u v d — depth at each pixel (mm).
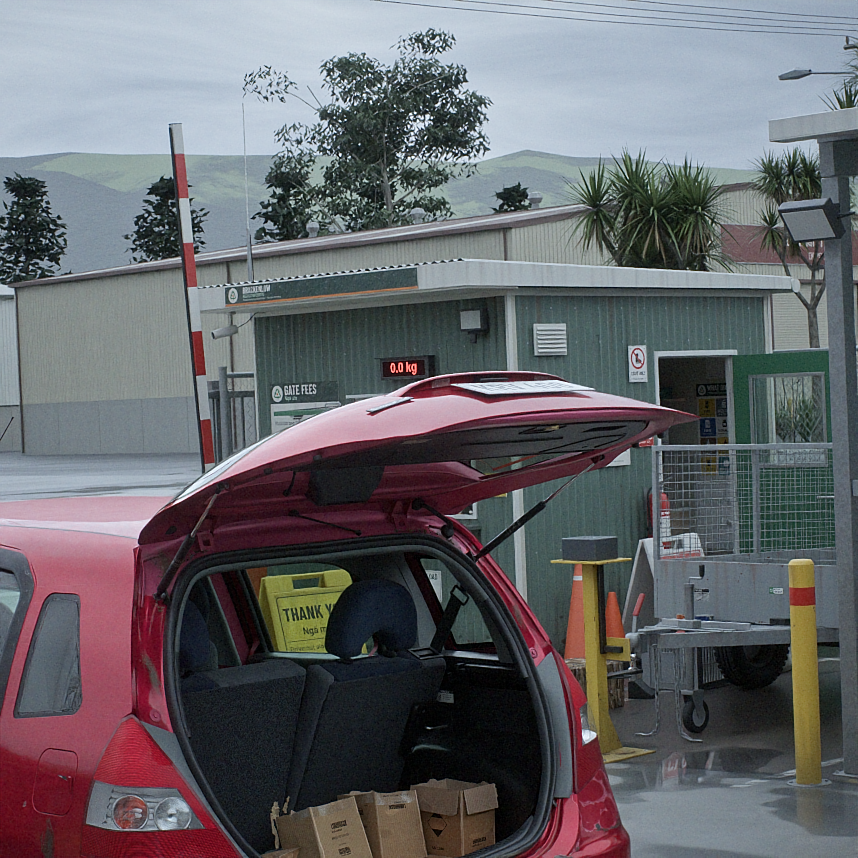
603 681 10270
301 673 5658
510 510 13148
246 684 5524
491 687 5936
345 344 14176
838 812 8660
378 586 5751
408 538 5661
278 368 14710
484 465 13296
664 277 13955
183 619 5379
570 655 13028
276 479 5198
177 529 5174
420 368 13570
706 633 10588
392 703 5862
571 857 5451
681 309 14287
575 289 13517
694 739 10546
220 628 6731
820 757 9291
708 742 10511
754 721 11102
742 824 8511
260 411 14855
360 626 5706
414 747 6041
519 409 4670
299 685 5661
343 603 5720
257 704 5573
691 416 5109
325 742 5736
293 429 4695
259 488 5176
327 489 5285
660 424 5153
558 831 5506
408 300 13712
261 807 5700
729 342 14625
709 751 10251
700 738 10641
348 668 5734
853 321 9452
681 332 14261
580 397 4892
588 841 5534
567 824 5522
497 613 5744
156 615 5019
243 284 14183
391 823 5677
